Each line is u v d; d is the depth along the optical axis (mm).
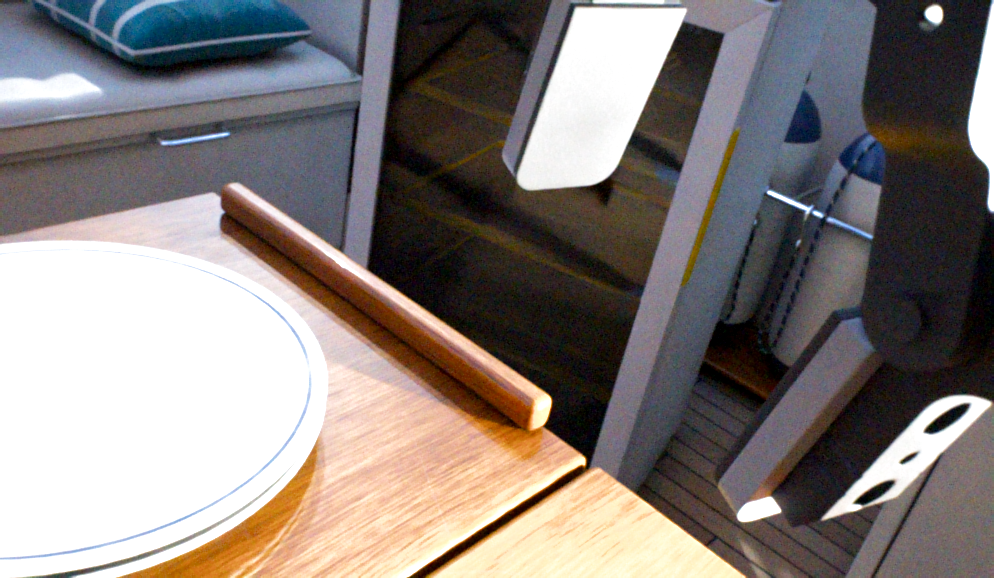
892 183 99
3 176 1401
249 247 631
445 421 508
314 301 588
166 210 654
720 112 1026
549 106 160
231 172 1697
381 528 434
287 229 618
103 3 1516
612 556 446
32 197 1449
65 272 529
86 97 1435
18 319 493
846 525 1609
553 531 452
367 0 1767
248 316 521
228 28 1593
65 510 386
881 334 102
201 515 388
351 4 1780
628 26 154
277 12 1665
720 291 1500
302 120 1759
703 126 1041
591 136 170
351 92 1790
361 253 1352
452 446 492
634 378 1211
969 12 84
